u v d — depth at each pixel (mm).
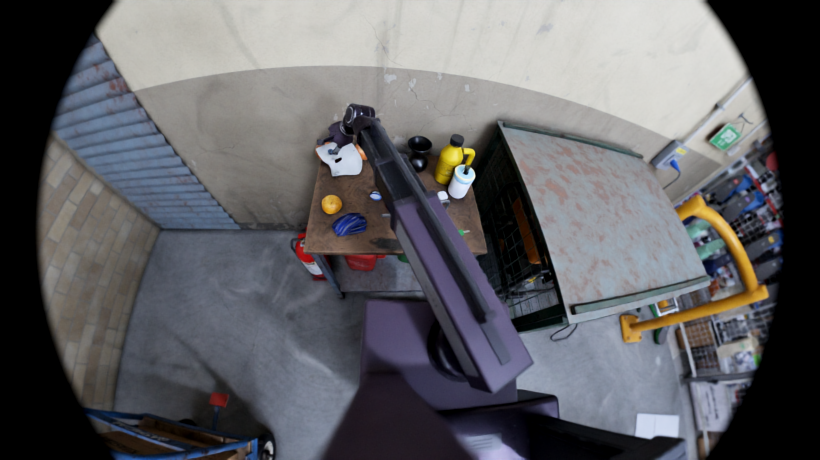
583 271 563
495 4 511
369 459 72
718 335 1078
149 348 1022
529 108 835
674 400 1204
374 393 219
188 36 470
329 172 905
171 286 1248
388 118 871
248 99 717
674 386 1267
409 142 846
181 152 861
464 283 379
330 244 757
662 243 672
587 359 1373
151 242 1330
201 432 644
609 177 801
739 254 750
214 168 989
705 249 1231
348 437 94
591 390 1261
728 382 893
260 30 521
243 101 719
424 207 415
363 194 871
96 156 724
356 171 910
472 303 363
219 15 450
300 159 1020
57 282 589
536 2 492
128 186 954
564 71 681
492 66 688
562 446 290
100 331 821
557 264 563
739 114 657
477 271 395
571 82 716
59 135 533
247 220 1436
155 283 1230
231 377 1076
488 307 337
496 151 1049
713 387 1039
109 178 866
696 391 1133
